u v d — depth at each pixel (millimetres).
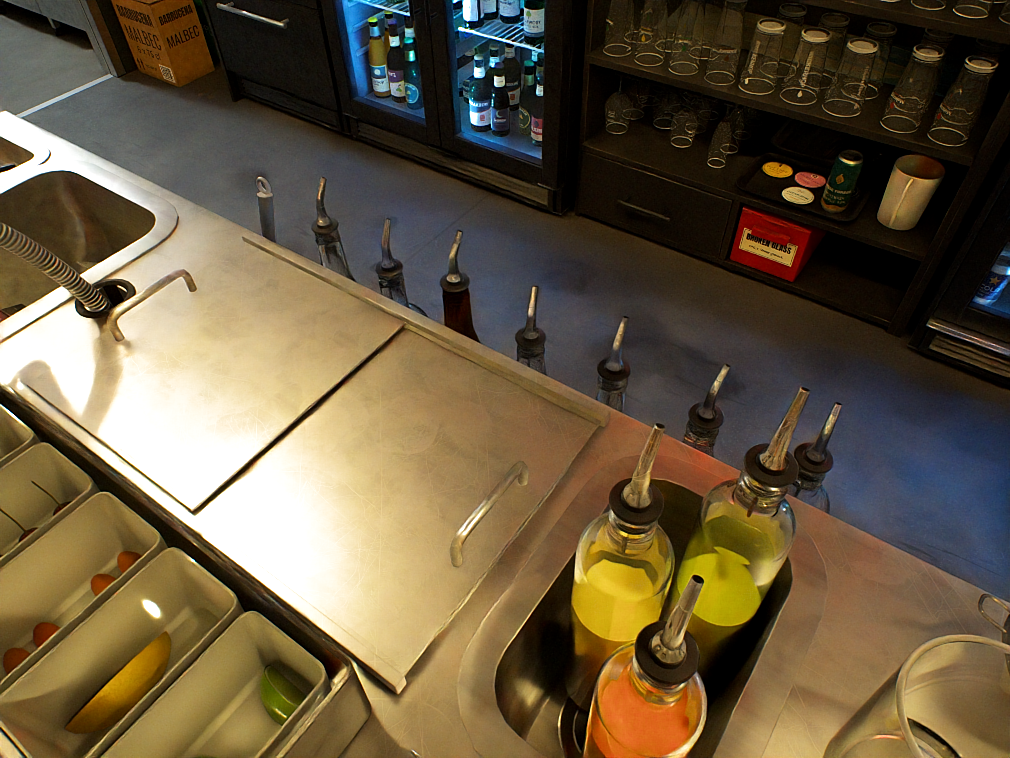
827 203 1840
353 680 436
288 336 719
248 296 762
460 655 514
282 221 2351
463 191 2440
